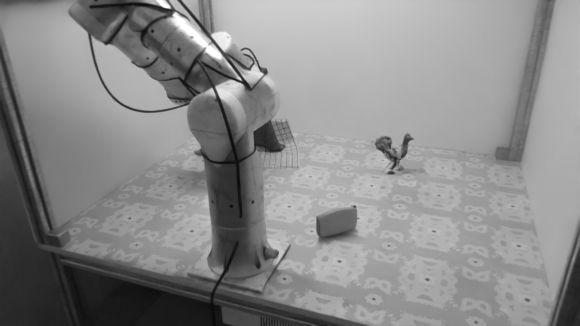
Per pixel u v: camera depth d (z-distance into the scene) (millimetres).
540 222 1135
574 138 936
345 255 1096
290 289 989
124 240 1172
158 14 946
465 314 910
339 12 1599
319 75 1721
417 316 908
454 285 990
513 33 1437
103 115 1336
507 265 1049
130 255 1113
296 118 1829
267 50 1753
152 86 1536
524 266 1044
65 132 1211
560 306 734
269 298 964
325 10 1614
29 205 1118
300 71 1741
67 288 1224
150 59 1154
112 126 1378
